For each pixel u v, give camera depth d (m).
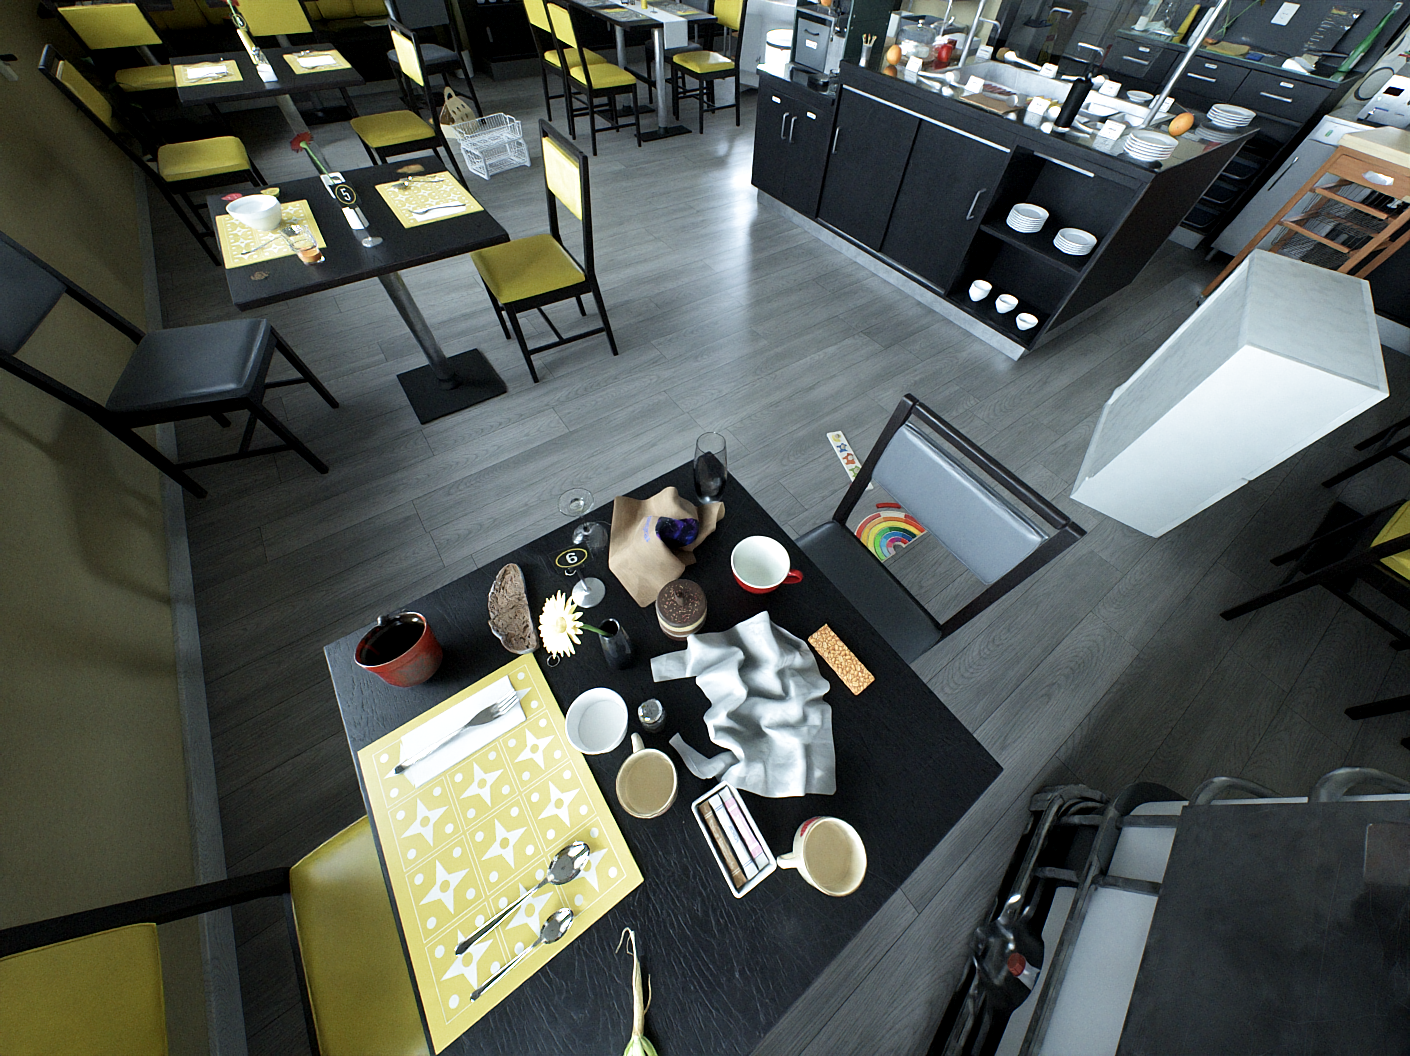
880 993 1.086
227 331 1.652
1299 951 0.583
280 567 1.647
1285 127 2.965
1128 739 1.422
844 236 2.948
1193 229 3.221
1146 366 2.080
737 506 0.950
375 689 0.725
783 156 3.038
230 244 1.435
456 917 0.574
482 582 0.834
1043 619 1.638
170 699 1.304
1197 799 0.864
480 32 4.553
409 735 0.684
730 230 3.187
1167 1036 0.643
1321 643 1.623
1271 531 1.894
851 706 0.736
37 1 3.278
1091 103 2.230
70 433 1.487
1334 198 2.253
